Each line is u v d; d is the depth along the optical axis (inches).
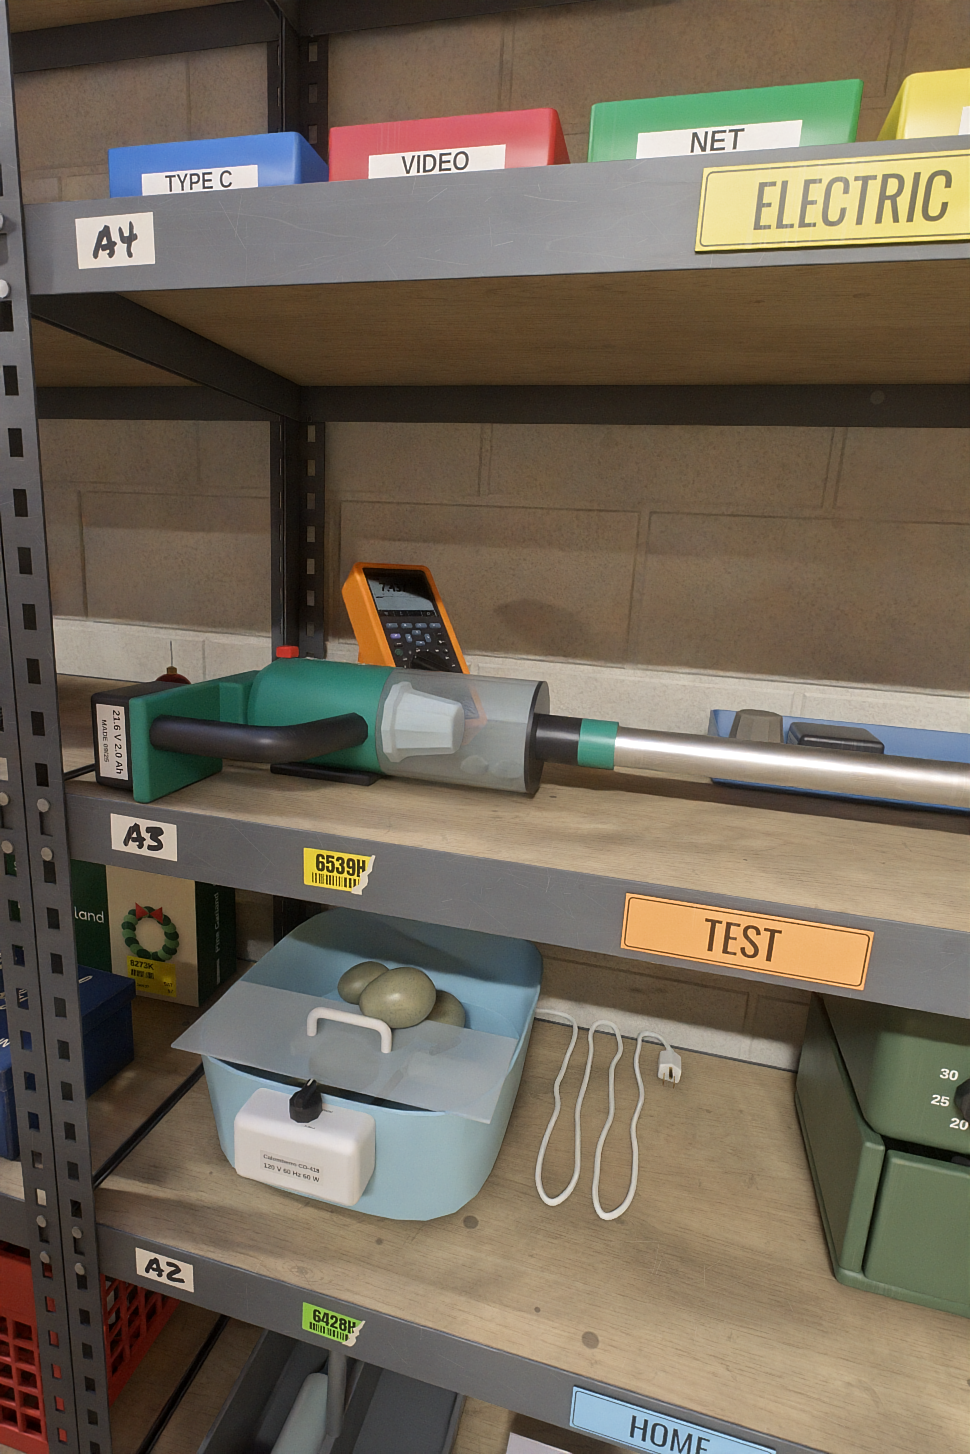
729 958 18.76
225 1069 27.11
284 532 37.31
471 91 33.22
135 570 42.58
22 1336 38.37
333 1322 24.86
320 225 17.80
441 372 32.64
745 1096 35.54
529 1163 30.84
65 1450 29.89
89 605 44.04
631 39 31.28
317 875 21.48
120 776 23.40
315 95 34.93
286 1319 25.41
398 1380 37.44
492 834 22.05
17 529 21.61
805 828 24.14
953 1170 23.83
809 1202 29.68
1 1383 33.18
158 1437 34.68
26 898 24.43
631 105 16.92
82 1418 29.19
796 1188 30.33
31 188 39.52
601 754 24.12
